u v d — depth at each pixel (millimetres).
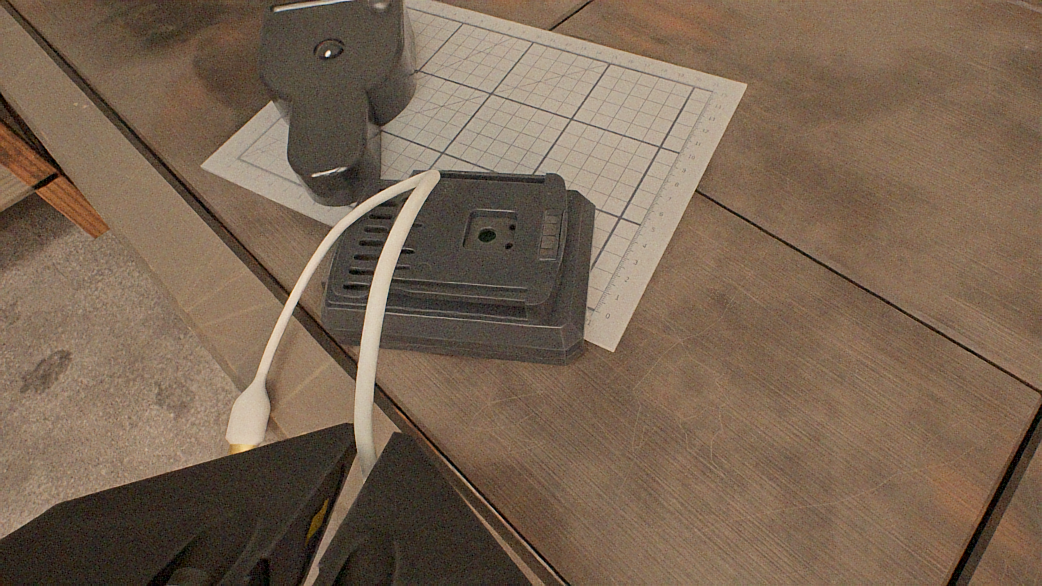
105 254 1508
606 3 353
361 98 275
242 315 249
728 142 283
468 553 88
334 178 256
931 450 198
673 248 251
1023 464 194
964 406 205
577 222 225
